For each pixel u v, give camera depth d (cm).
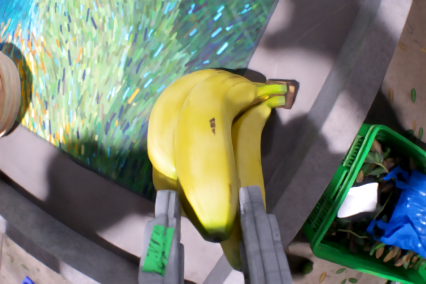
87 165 33.9
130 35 31.7
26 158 34.6
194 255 34.8
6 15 32.0
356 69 24.3
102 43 32.0
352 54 26.0
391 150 84.5
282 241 26.7
